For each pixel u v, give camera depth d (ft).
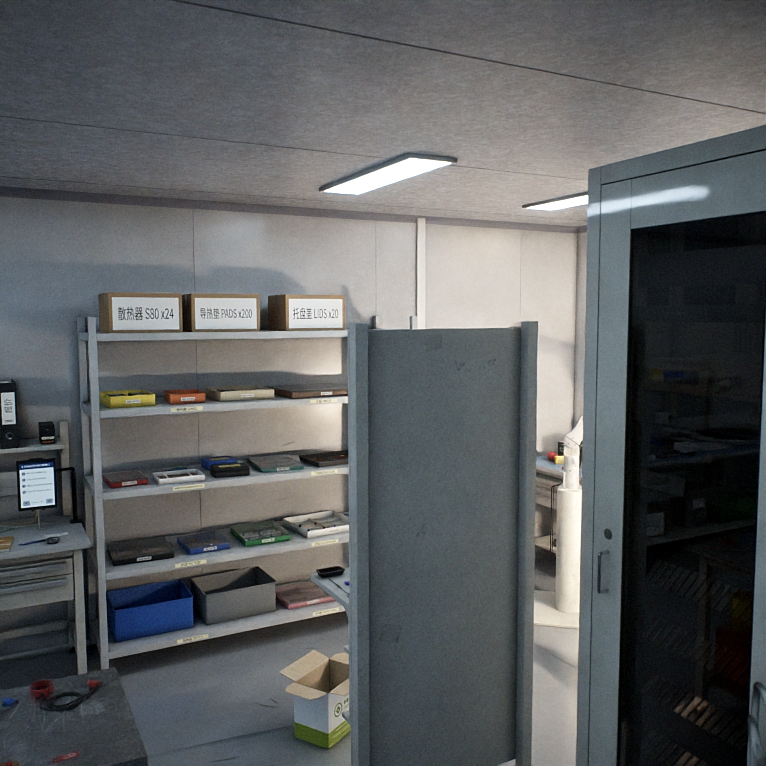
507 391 7.831
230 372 14.318
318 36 5.705
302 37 5.724
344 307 13.870
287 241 14.650
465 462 7.650
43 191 12.510
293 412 14.987
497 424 7.804
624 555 6.553
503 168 10.823
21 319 12.563
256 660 12.813
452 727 7.835
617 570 6.613
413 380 7.286
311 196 13.282
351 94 7.196
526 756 8.175
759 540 5.363
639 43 5.874
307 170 10.923
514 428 7.912
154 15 5.298
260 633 13.905
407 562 7.416
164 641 12.447
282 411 14.875
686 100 7.434
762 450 5.311
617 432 6.540
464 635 7.815
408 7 5.175
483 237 16.803
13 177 11.382
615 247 6.464
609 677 6.760
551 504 14.887
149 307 12.223
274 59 6.211
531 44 5.888
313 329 13.603
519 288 17.385
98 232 13.022
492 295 17.042
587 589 6.963
